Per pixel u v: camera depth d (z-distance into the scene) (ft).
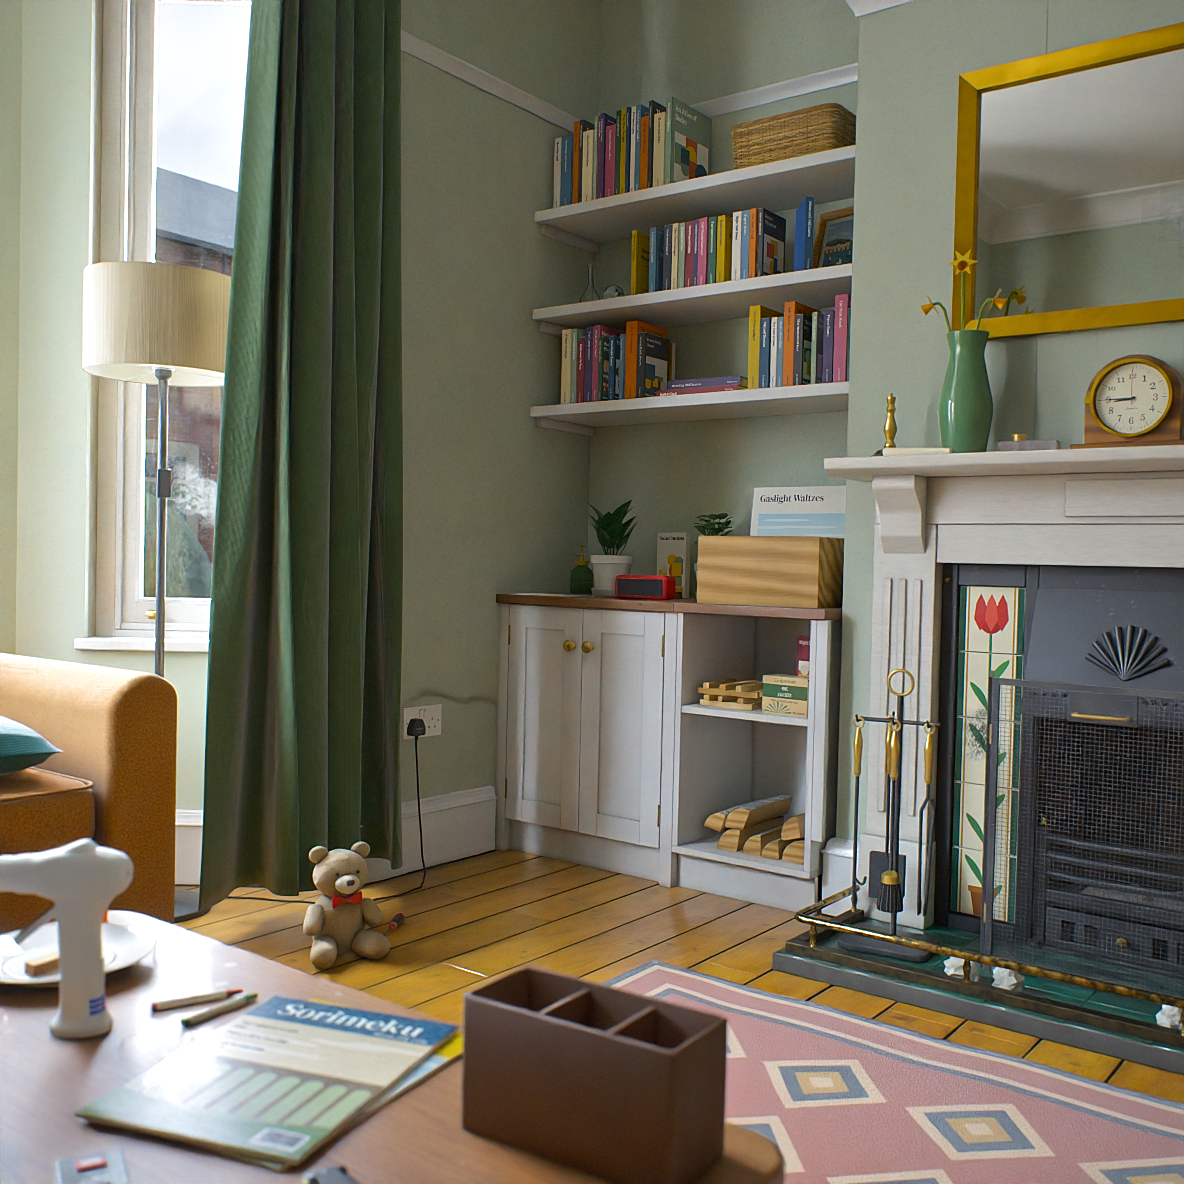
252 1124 3.105
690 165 11.534
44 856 3.705
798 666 10.449
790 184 10.639
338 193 9.429
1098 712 7.740
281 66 9.293
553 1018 3.008
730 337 11.806
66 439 10.240
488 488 11.624
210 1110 3.177
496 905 9.931
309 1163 2.966
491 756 11.791
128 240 10.612
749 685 10.380
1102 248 8.491
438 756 11.201
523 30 11.802
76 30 10.150
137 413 10.525
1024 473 8.564
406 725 10.814
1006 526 8.749
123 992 4.084
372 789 10.382
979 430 8.667
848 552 9.766
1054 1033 7.313
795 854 10.016
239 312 8.918
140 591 10.602
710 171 11.935
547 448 12.315
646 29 12.399
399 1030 3.744
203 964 4.380
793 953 8.475
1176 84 8.189
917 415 9.399
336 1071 3.435
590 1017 3.271
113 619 10.515
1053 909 8.722
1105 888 8.478
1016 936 8.084
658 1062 2.828
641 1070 2.854
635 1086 2.864
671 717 10.556
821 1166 5.681
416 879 10.677
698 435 12.042
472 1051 3.143
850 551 9.755
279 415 9.058
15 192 10.145
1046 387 8.792
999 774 8.148
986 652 9.044
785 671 11.316
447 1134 3.132
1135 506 8.168
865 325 9.662
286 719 9.115
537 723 11.540
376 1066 3.475
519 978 3.355
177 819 10.285
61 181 10.182
